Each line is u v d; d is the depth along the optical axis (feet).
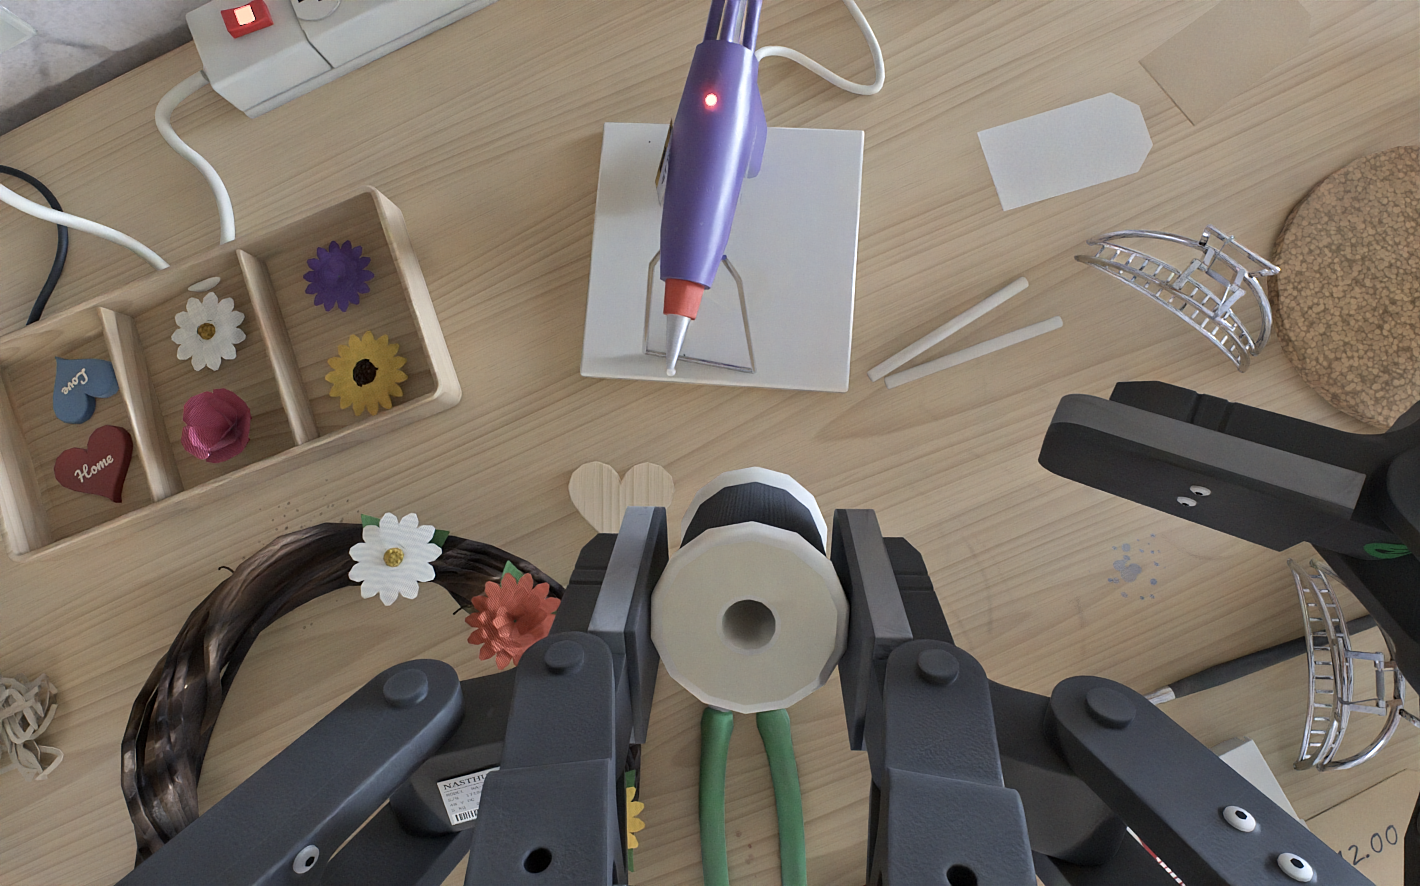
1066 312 1.239
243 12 1.266
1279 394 1.201
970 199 1.267
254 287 1.282
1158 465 0.325
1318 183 1.213
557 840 0.200
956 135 1.277
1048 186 1.253
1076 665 1.195
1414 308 1.169
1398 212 1.182
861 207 1.281
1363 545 0.315
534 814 0.207
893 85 1.293
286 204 1.371
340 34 1.287
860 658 0.312
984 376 1.242
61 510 1.348
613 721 0.269
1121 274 1.236
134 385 1.305
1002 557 1.218
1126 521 1.206
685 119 0.894
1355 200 1.189
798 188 1.268
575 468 1.288
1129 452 0.327
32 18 1.315
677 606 0.344
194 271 1.298
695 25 1.332
